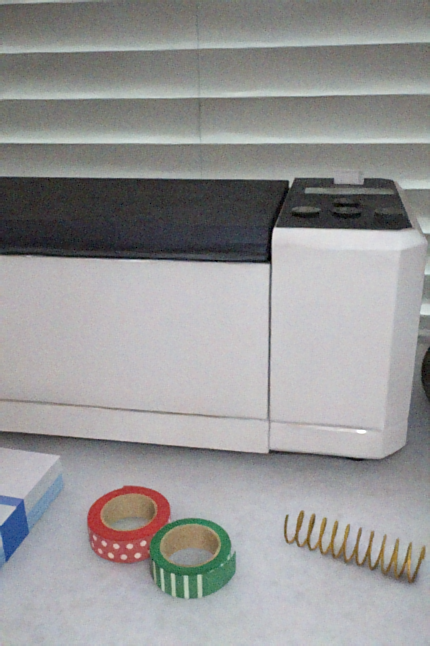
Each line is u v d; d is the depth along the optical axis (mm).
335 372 375
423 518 362
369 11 581
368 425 384
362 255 345
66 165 691
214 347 383
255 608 306
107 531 335
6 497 350
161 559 316
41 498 369
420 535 350
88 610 307
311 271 354
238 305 370
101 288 382
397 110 607
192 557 337
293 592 314
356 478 397
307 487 390
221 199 429
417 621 297
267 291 363
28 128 684
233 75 625
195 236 362
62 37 642
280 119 632
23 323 402
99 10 619
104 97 659
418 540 346
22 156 693
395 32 587
